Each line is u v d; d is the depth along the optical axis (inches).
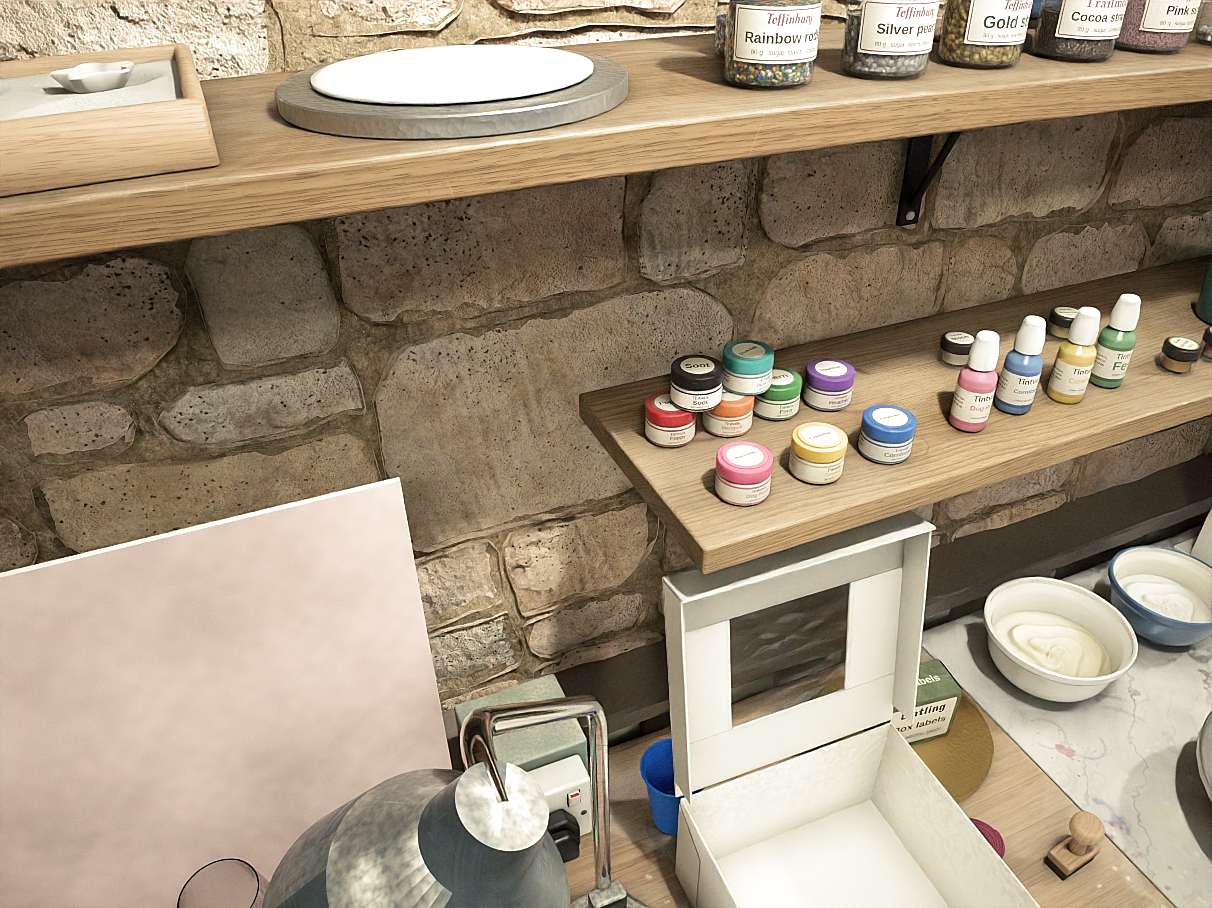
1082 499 50.98
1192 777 37.31
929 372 33.38
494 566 35.99
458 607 36.29
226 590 24.03
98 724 24.58
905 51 20.56
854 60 21.19
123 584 22.69
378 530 25.03
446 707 38.76
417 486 32.31
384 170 16.18
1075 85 21.69
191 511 28.89
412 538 33.53
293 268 26.25
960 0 21.75
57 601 22.18
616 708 38.87
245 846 29.44
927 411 31.03
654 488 27.52
